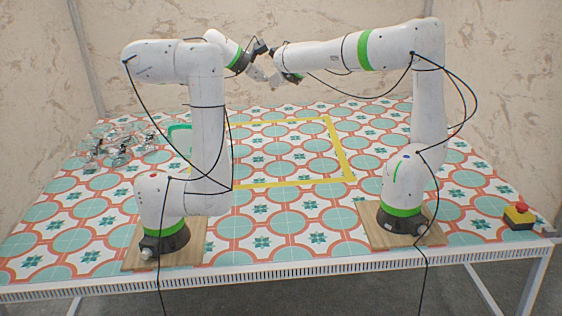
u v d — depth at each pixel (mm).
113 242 1416
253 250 1352
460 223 1428
